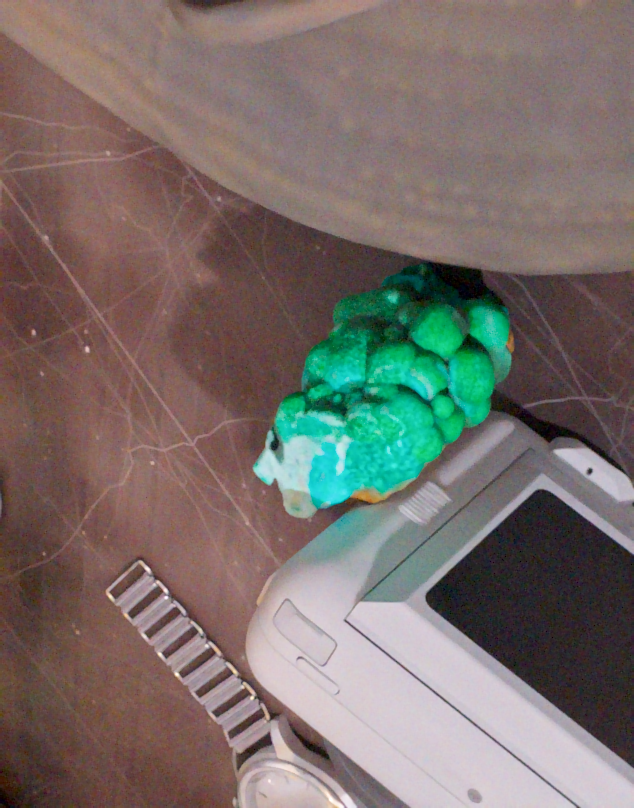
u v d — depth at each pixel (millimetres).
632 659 329
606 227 324
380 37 331
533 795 313
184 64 357
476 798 318
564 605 333
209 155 361
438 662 317
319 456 336
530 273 334
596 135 316
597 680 323
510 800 314
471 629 320
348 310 349
